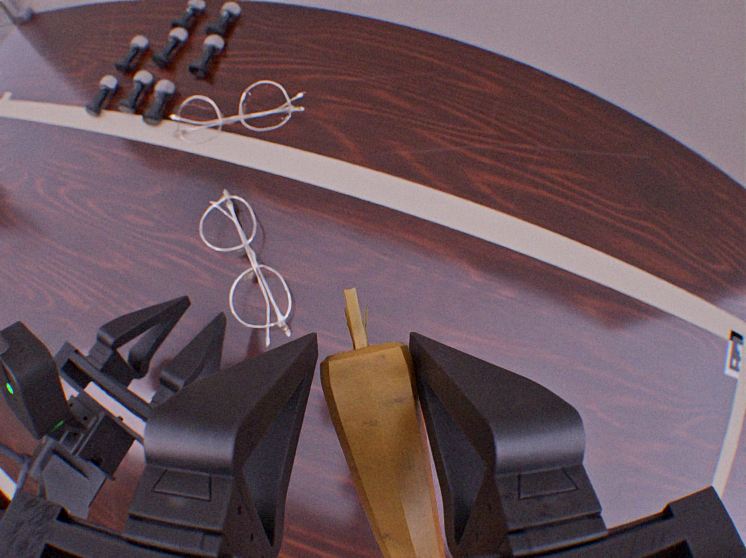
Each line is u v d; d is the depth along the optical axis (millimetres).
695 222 354
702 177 367
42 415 142
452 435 111
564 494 63
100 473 199
